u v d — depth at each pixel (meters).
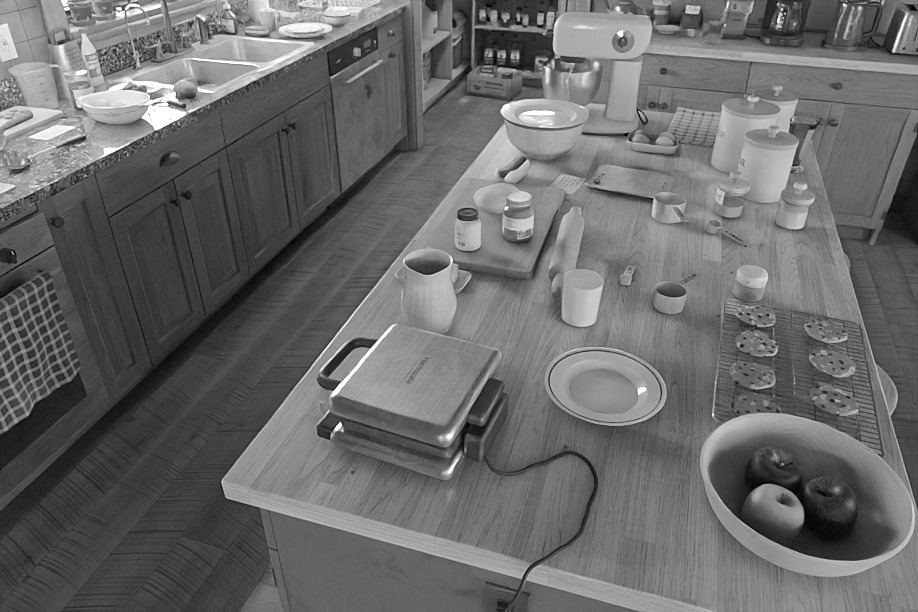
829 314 1.448
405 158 4.580
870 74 3.207
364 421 1.040
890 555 0.857
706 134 2.322
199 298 2.780
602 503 1.030
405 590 1.138
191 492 2.225
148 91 2.698
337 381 1.100
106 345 2.347
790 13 3.263
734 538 0.979
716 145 2.071
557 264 1.506
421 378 1.089
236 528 2.110
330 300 3.160
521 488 1.052
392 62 4.217
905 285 3.301
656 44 3.401
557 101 2.204
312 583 1.212
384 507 1.021
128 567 1.995
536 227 1.718
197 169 2.633
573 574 0.930
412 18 4.241
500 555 0.955
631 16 2.237
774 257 1.646
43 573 1.976
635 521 1.003
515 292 1.510
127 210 2.324
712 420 1.179
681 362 1.311
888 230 3.771
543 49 5.976
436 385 1.075
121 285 2.356
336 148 3.703
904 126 3.280
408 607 1.162
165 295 2.582
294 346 2.871
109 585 1.946
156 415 2.521
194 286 2.737
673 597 0.902
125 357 2.435
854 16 3.235
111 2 2.913
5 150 2.192
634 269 1.583
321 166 3.573
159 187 2.459
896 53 3.233
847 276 1.576
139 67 2.952
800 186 1.713
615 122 2.325
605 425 1.167
